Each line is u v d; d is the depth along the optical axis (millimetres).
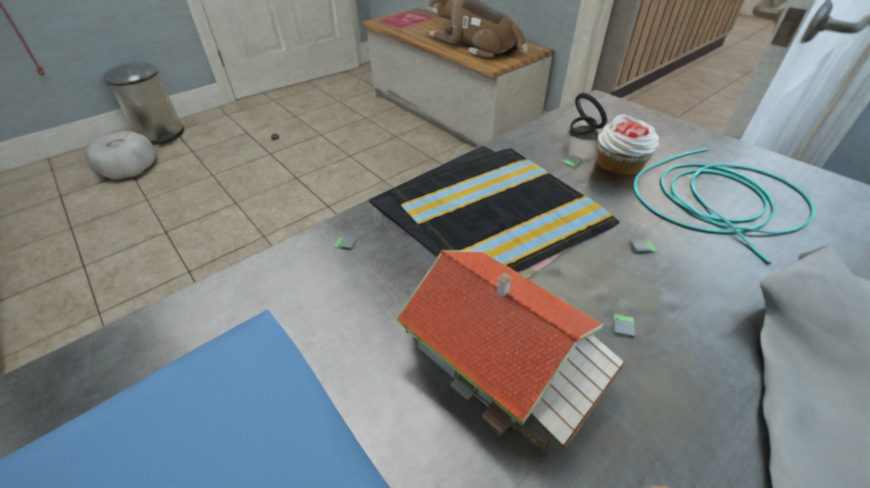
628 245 417
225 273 401
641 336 340
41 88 2125
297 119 2553
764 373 311
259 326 350
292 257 415
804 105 1066
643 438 282
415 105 2444
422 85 2312
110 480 266
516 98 2039
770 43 701
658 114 618
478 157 538
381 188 2011
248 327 350
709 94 2687
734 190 480
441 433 287
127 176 2078
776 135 1038
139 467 271
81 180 2116
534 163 527
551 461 272
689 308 359
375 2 2945
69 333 1432
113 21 2169
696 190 481
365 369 323
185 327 356
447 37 2094
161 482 264
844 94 1326
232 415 295
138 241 1769
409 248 421
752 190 479
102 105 2321
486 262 328
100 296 1551
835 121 1371
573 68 1996
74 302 1532
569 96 2086
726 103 2589
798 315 317
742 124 785
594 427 288
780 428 274
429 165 2149
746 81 2820
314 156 2237
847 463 265
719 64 3046
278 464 271
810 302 314
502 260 400
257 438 283
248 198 1975
